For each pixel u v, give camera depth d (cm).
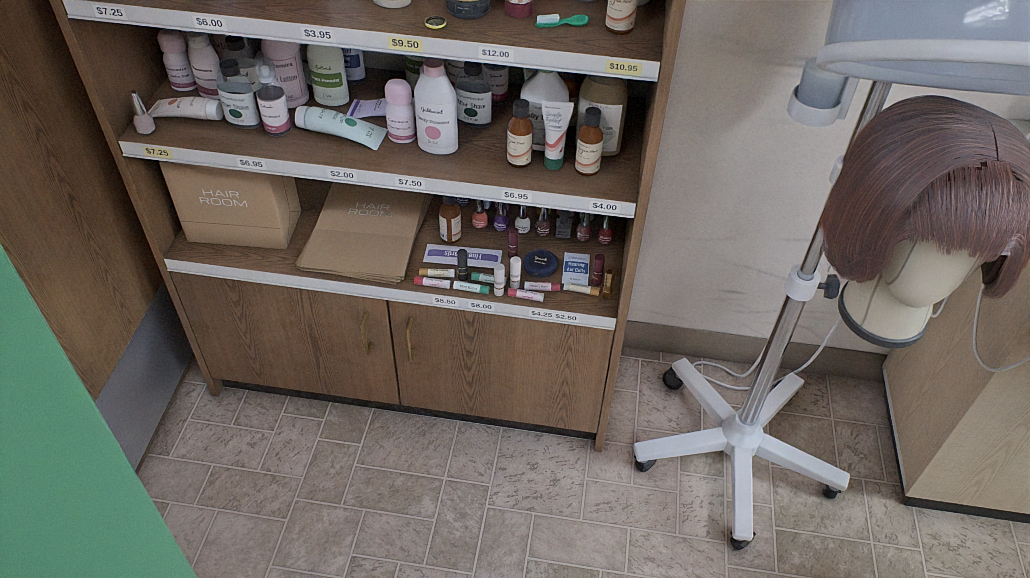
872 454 190.9
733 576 170.2
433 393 182.3
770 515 179.7
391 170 139.2
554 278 162.1
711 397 187.5
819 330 195.8
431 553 171.7
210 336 179.4
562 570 170.0
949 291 91.7
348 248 163.5
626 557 172.3
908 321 99.0
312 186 178.5
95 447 26.7
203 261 162.5
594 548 173.4
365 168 139.4
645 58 116.8
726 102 155.5
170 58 148.0
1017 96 146.0
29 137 134.0
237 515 176.2
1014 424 153.9
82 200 150.2
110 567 28.6
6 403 22.3
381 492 180.8
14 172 131.3
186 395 196.5
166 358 188.1
